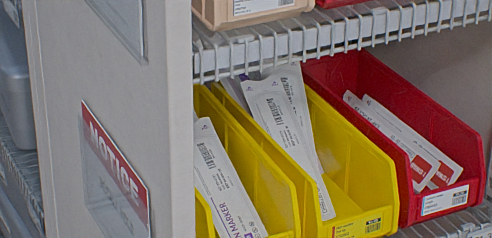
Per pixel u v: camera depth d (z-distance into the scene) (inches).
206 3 39.22
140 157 43.18
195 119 50.82
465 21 43.21
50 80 54.67
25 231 80.45
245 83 51.66
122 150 45.36
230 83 52.27
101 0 43.00
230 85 52.23
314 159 50.87
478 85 51.19
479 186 49.31
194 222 41.48
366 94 56.67
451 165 50.67
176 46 37.38
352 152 49.49
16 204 80.54
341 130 50.00
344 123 49.56
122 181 45.76
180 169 39.96
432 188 51.29
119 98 44.10
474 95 51.66
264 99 51.37
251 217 47.49
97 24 44.68
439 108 50.80
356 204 50.23
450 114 50.26
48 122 57.21
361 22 40.88
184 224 41.27
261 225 47.39
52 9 51.07
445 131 50.79
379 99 55.58
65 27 49.60
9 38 72.36
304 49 40.26
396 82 53.63
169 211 41.04
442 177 50.83
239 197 48.02
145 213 43.61
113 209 48.23
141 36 39.37
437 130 51.38
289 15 40.44
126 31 40.87
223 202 47.77
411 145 52.33
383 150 48.81
